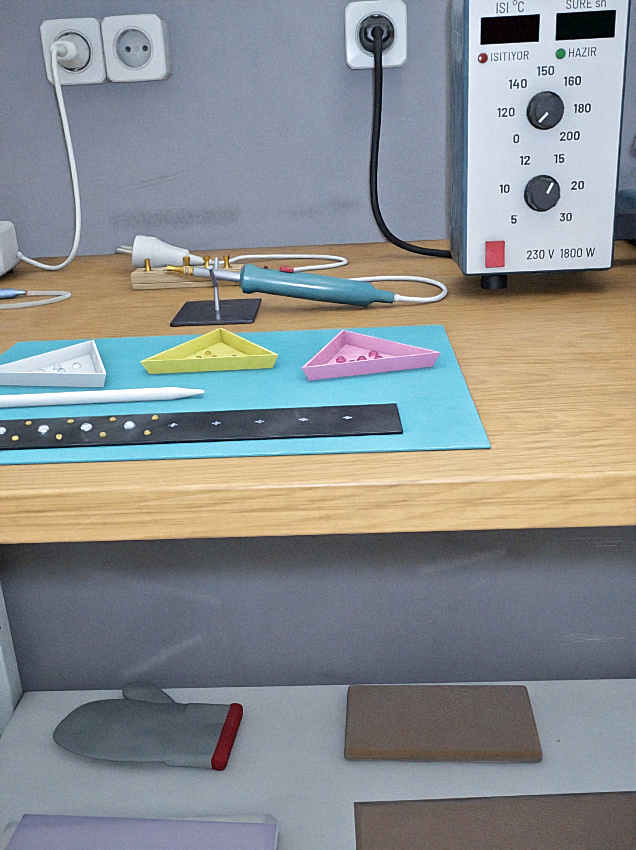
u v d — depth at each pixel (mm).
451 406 524
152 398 559
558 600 1260
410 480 437
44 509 449
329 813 1060
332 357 625
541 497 437
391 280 872
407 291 823
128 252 972
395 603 1271
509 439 477
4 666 1248
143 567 1264
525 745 1125
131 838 1006
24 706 1277
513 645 1289
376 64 896
